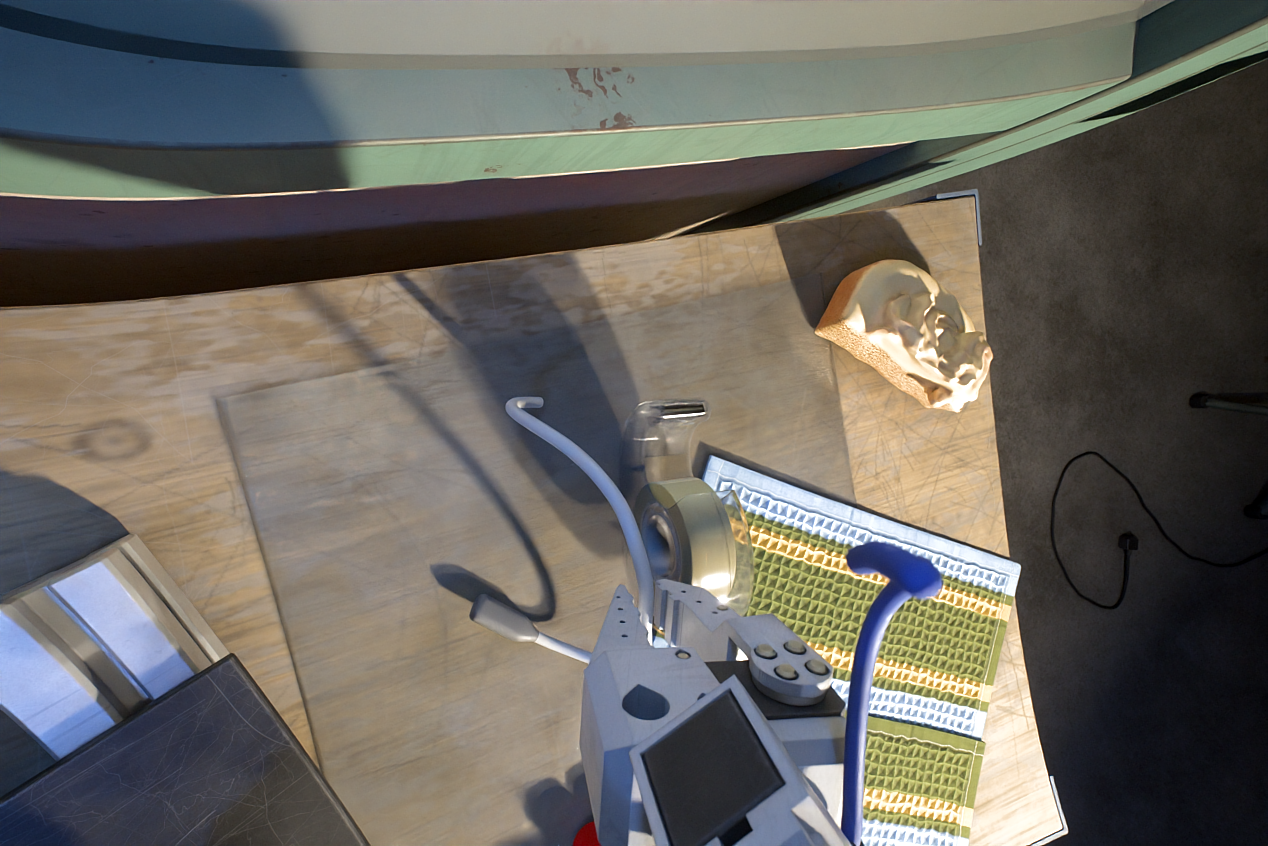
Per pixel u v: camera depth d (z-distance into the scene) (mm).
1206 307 2045
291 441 320
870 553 92
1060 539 1899
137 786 264
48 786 256
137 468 297
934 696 495
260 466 315
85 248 397
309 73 225
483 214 467
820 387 443
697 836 126
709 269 404
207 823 274
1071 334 1867
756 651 189
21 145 206
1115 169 1876
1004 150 498
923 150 487
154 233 377
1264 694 2183
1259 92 2006
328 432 326
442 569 351
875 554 91
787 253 426
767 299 422
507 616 353
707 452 411
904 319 401
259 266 530
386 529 339
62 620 263
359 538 334
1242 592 2158
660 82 275
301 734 330
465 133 246
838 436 451
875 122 337
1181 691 2085
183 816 271
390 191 362
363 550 335
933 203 471
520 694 372
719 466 409
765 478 422
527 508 367
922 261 471
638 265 385
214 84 216
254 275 570
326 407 325
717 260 406
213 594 311
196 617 300
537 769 379
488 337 353
